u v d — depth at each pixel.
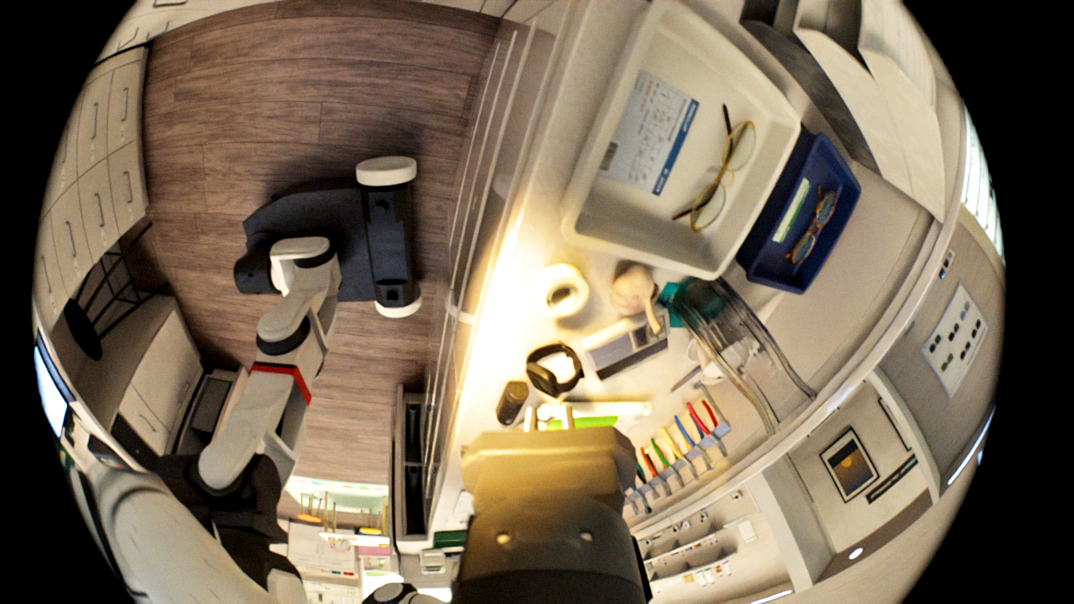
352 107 0.843
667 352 0.458
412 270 1.129
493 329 0.351
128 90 0.288
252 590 0.059
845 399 0.308
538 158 0.241
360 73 0.778
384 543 2.711
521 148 0.287
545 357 0.401
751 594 1.454
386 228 0.963
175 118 0.587
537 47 0.273
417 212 1.144
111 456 0.381
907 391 0.881
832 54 0.111
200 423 1.065
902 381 0.937
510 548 0.101
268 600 0.060
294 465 0.491
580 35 0.180
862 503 1.427
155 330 0.842
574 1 0.198
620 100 0.183
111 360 0.584
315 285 0.758
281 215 0.855
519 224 0.276
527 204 0.265
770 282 0.346
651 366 0.473
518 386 0.412
